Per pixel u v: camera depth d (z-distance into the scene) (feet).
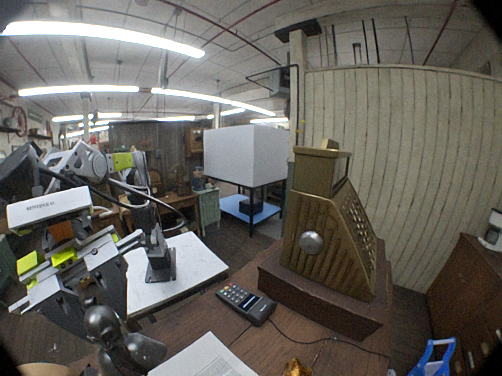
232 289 1.606
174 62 8.188
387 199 3.958
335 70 4.038
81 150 0.482
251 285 1.763
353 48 5.529
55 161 0.405
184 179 7.696
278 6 3.740
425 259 3.072
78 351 1.353
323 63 8.068
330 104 4.578
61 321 0.181
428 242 3.011
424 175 2.970
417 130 2.859
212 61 8.825
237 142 7.029
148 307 1.173
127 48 5.193
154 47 5.909
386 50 4.604
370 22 3.293
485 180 1.492
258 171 7.029
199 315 1.288
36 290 0.169
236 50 7.529
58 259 0.260
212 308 1.397
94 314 0.239
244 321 1.266
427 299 2.674
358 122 4.116
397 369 1.342
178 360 0.784
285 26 4.373
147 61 7.203
